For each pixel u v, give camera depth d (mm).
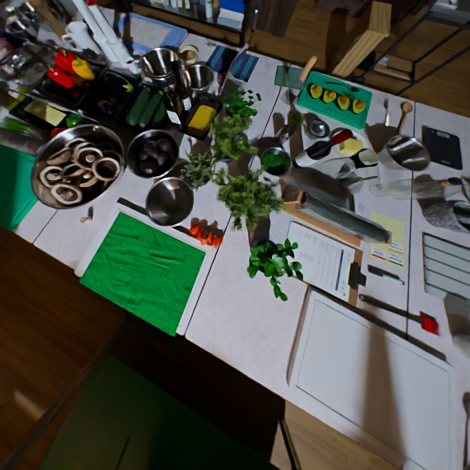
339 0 2165
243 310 572
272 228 662
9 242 1320
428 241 637
